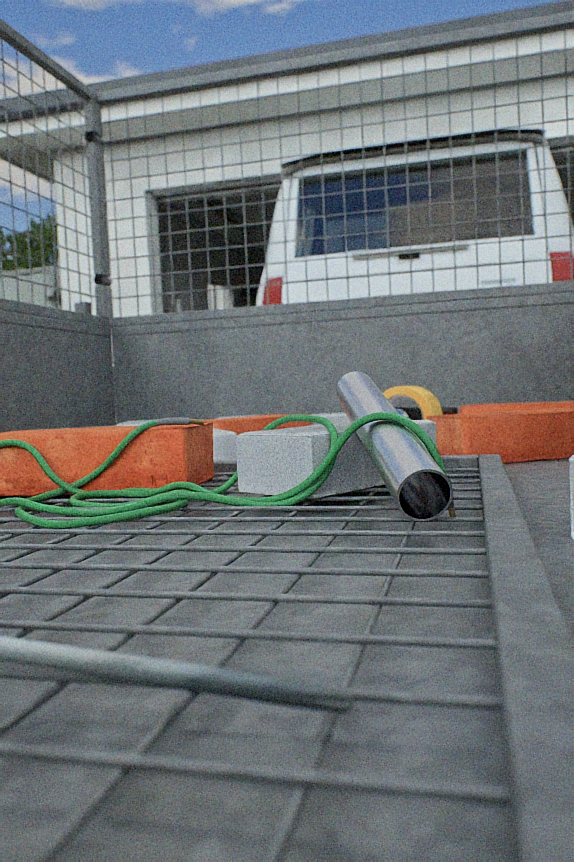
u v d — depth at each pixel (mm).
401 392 1196
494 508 475
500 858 163
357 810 184
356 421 587
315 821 180
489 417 941
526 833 133
